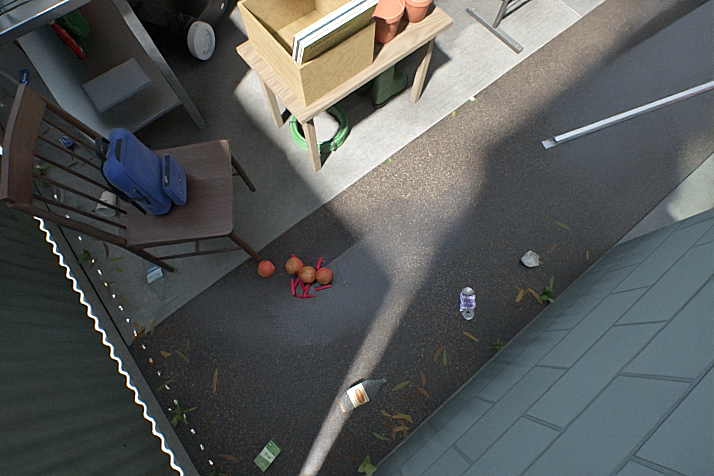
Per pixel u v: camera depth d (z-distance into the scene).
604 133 1.966
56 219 1.046
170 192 1.228
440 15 1.545
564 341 1.218
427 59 1.737
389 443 1.506
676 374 0.702
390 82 1.889
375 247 1.773
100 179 1.902
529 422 0.936
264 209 1.841
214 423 1.535
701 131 1.966
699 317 0.804
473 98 2.003
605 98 2.038
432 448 1.240
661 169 1.895
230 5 2.280
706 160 1.910
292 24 1.520
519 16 2.233
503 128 1.981
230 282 1.724
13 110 0.992
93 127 1.710
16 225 1.535
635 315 1.021
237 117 2.017
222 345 1.634
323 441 1.510
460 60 2.130
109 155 1.070
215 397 1.566
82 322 1.485
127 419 1.340
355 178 1.892
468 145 1.949
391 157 1.930
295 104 1.407
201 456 1.496
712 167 1.897
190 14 2.035
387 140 1.963
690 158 1.914
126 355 1.587
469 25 2.214
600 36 2.179
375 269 1.739
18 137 0.989
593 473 0.638
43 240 1.623
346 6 1.161
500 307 1.678
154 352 1.627
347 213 1.831
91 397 1.239
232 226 1.331
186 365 1.608
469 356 1.611
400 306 1.683
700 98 2.033
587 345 1.074
